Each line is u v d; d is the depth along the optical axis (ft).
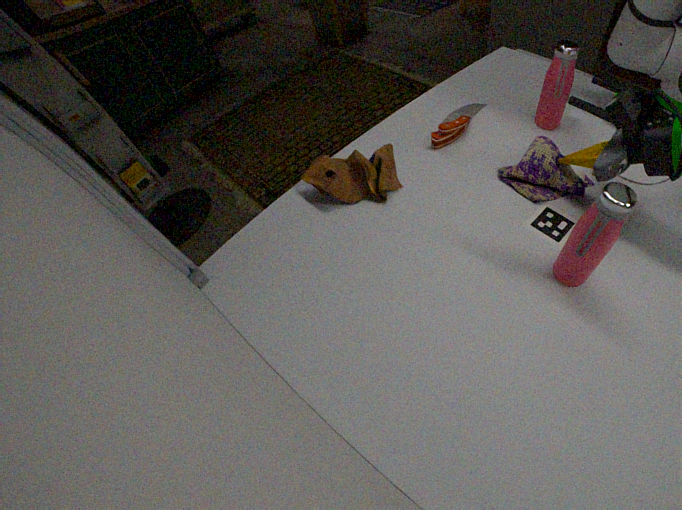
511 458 1.605
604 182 2.362
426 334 1.908
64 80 3.373
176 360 0.708
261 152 6.921
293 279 2.111
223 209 6.239
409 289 2.037
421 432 1.682
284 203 2.408
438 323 1.933
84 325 0.444
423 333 1.911
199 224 6.051
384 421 1.714
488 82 3.005
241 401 0.873
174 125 7.940
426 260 2.120
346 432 1.697
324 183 2.314
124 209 1.486
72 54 5.744
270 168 6.646
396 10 10.318
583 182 2.219
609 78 7.811
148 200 5.269
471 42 8.809
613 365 1.774
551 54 5.048
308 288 2.076
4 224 0.450
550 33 4.715
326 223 2.295
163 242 1.782
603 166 1.739
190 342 0.927
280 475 0.648
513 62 3.189
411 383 1.793
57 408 0.271
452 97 2.900
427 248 2.159
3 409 0.223
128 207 1.483
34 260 0.443
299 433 1.084
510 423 1.678
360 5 8.565
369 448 1.658
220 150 7.113
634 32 1.880
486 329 1.904
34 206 0.608
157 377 0.550
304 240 2.242
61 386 0.299
